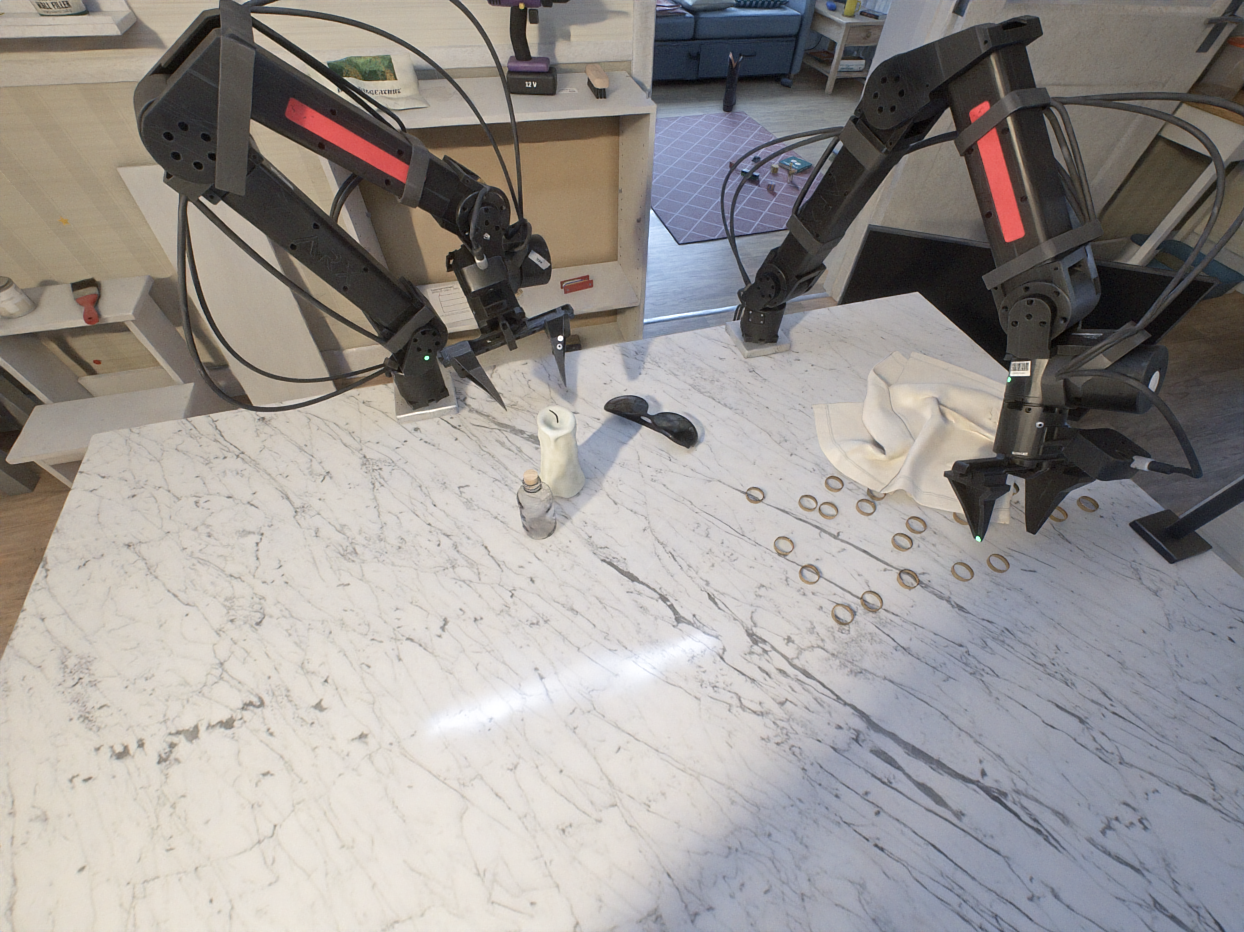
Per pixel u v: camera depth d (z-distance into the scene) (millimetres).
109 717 476
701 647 536
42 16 1022
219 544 589
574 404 748
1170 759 487
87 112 1221
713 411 750
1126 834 449
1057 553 623
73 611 535
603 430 719
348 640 527
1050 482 584
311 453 675
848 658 535
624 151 1548
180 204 430
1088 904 419
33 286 1452
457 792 450
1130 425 1948
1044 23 1575
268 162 477
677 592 573
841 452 691
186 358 1581
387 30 1262
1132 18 1596
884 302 939
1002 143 458
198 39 425
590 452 694
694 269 2506
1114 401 475
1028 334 499
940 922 408
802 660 532
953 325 903
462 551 595
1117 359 465
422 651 523
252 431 694
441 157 1474
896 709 506
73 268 1446
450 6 1262
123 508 613
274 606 546
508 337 619
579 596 566
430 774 457
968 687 521
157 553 579
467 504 635
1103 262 1461
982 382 809
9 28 1017
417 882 411
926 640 550
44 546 1475
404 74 1220
